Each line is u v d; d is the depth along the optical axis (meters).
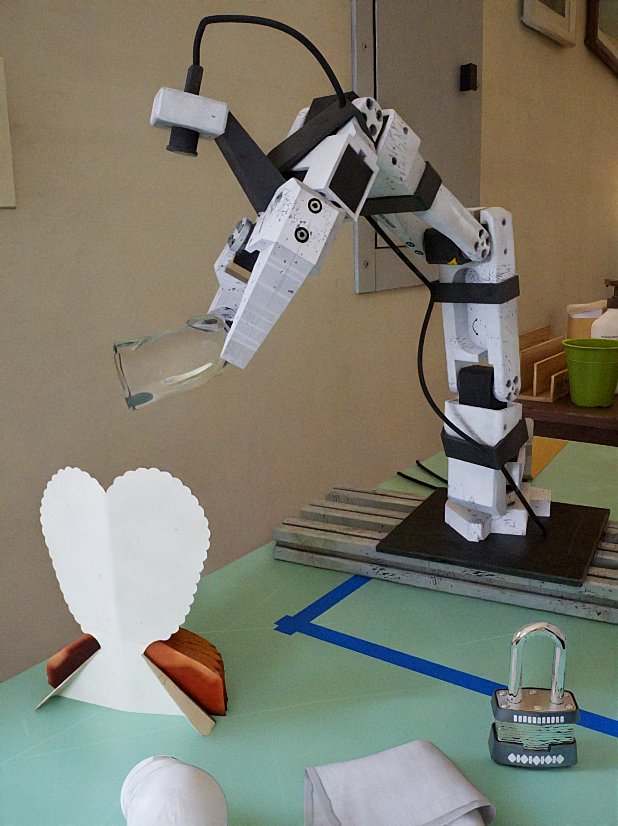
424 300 1.234
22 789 0.400
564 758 0.404
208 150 0.805
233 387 0.883
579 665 0.505
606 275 2.068
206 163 0.805
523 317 1.598
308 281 0.975
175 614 0.453
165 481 0.434
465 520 0.624
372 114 0.433
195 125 0.396
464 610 0.584
